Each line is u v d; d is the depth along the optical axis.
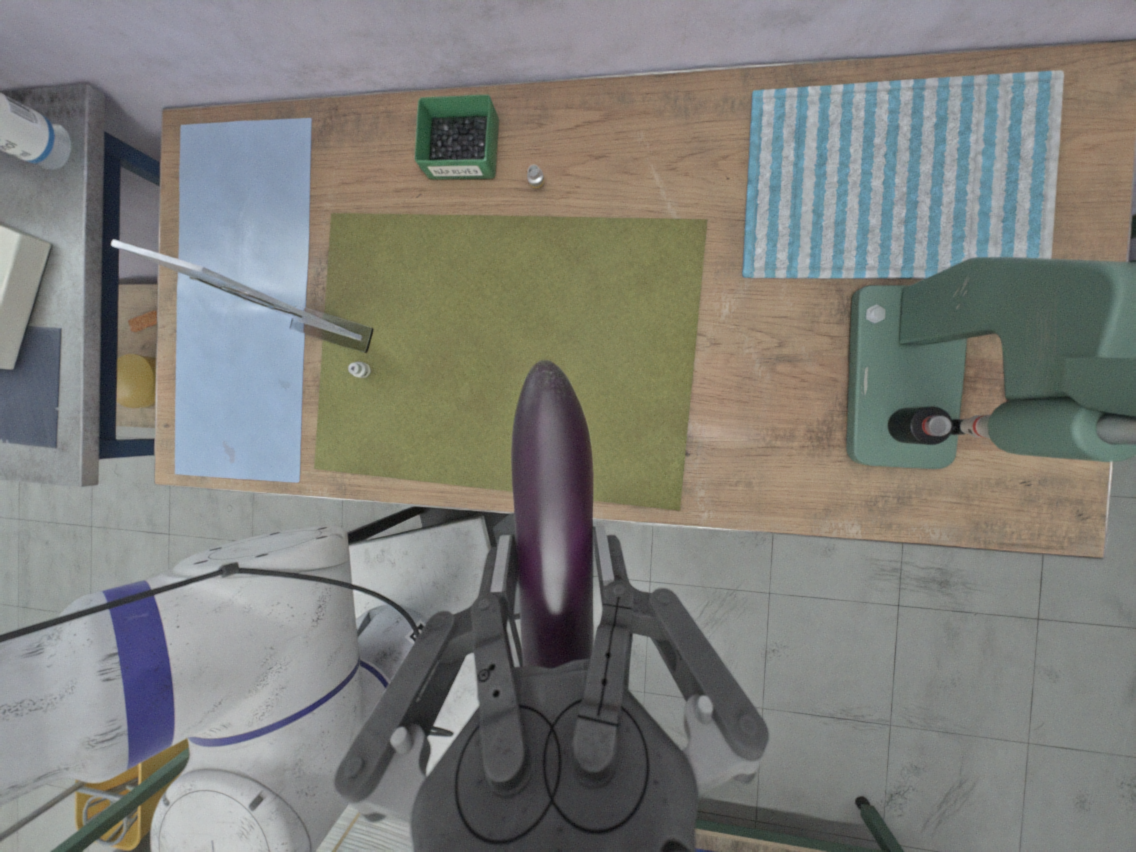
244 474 0.552
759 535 1.223
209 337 0.556
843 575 1.193
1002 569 1.134
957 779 1.160
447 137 0.492
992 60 0.421
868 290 0.425
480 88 0.497
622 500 0.479
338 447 0.529
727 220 0.460
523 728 0.117
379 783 0.113
